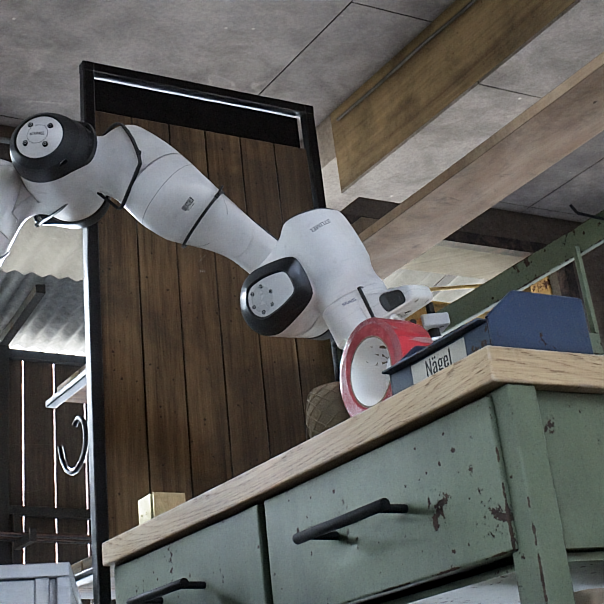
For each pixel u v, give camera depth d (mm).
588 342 1196
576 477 1087
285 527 1361
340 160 4121
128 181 1686
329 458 1291
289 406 2086
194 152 2285
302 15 3714
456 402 1134
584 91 1615
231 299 2149
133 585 1679
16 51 3773
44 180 1687
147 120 2275
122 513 1848
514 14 3434
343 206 4491
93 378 1939
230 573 1449
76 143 1687
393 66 3942
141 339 2027
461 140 3811
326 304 1501
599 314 4974
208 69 3939
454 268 5063
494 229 4954
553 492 1049
